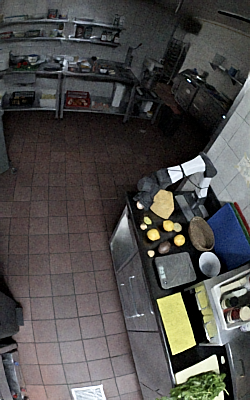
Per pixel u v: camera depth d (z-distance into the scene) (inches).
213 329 25.66
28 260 64.04
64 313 56.43
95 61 109.10
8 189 78.97
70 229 76.04
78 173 94.74
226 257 38.49
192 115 162.57
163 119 135.57
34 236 70.11
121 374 46.93
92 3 76.32
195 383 21.24
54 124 114.53
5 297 41.53
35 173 88.23
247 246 33.04
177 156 125.18
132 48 98.69
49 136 106.43
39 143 101.06
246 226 36.49
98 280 66.58
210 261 39.39
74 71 94.43
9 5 60.67
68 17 81.53
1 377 23.37
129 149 116.14
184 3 106.77
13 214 72.84
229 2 51.76
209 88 153.39
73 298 60.41
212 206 49.18
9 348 36.76
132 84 131.76
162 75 233.03
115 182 97.08
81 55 106.26
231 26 112.29
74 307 58.58
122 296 52.14
